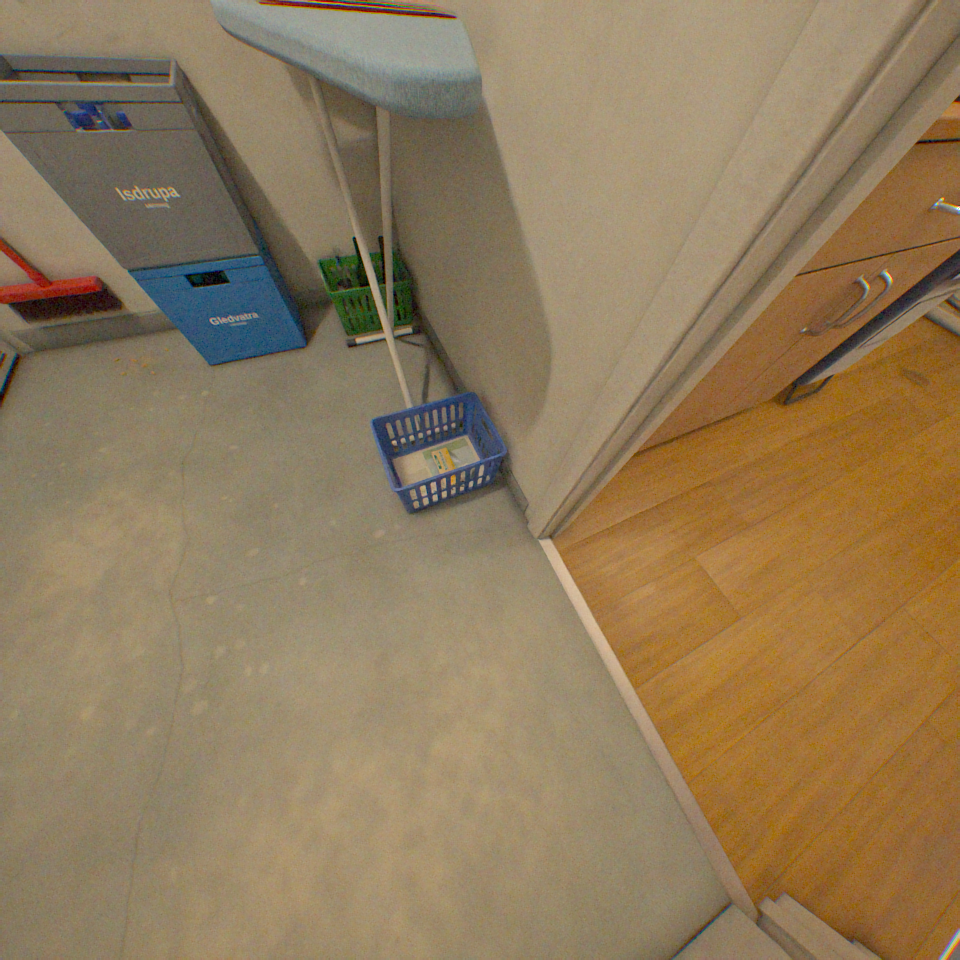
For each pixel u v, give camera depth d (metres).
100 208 0.782
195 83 0.855
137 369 1.159
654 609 0.869
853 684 0.813
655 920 0.582
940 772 0.732
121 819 0.593
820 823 0.670
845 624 0.890
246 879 0.568
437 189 0.794
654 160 0.299
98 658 0.714
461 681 0.747
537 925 0.568
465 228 0.719
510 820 0.634
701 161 0.265
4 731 0.641
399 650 0.770
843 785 0.706
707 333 0.334
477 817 0.632
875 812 0.686
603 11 0.298
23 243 0.953
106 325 1.185
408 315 1.383
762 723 0.753
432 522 0.946
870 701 0.796
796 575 0.954
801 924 0.557
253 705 0.694
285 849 0.590
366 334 1.364
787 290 0.587
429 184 0.832
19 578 0.782
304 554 0.868
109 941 0.523
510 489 1.018
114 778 0.619
